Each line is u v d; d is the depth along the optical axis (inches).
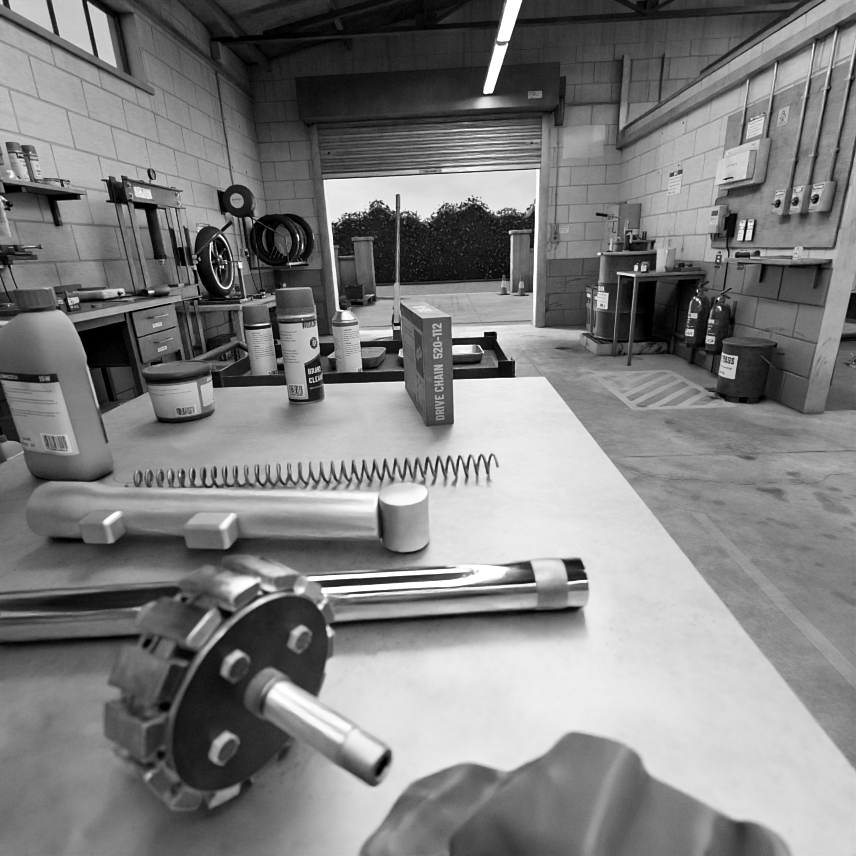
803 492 90.54
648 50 239.10
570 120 249.53
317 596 10.78
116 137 144.29
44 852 9.07
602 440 118.11
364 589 13.85
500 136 251.02
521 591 13.88
